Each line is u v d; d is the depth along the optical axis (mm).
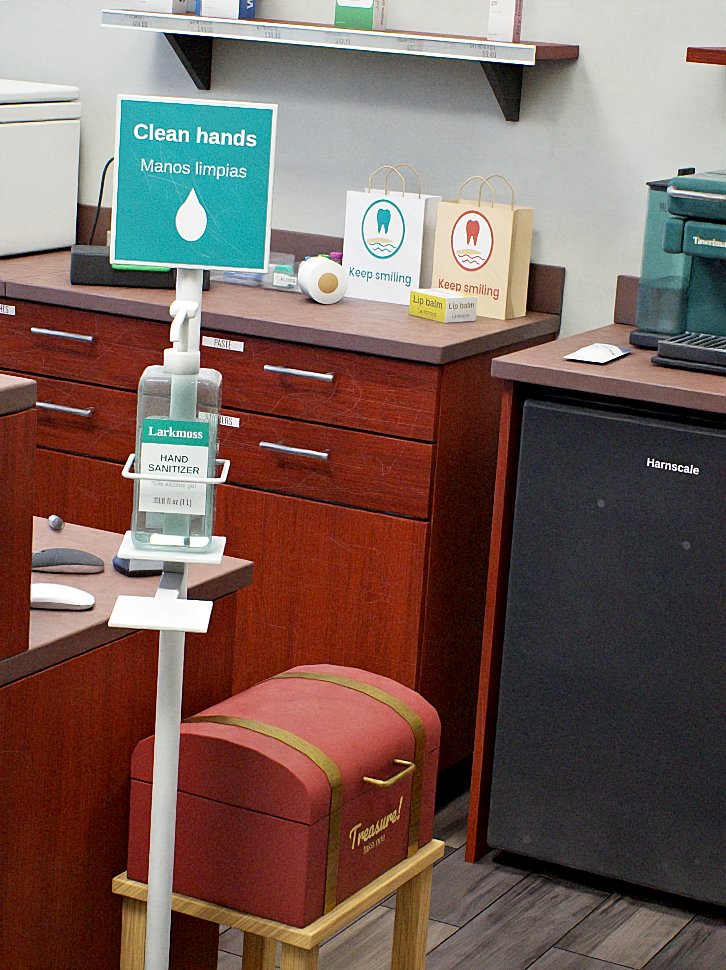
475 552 4167
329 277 4229
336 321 4058
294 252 4547
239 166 2424
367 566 4033
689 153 4150
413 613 4006
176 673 2561
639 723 3804
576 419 3764
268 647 4160
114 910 2847
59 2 4729
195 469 2418
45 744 2648
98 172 4755
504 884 3931
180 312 2367
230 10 4369
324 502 4064
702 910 3882
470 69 4323
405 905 2980
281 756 2680
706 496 3680
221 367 4105
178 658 2558
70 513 4317
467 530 4118
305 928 2692
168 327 4143
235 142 2419
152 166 2424
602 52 4194
